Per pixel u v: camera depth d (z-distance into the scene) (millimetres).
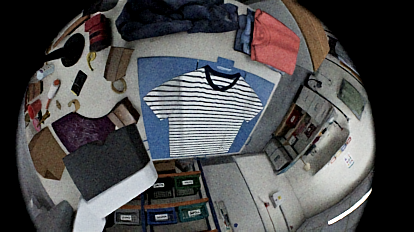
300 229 1146
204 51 303
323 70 712
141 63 282
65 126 302
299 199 1769
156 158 700
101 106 352
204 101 465
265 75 404
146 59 276
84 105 307
